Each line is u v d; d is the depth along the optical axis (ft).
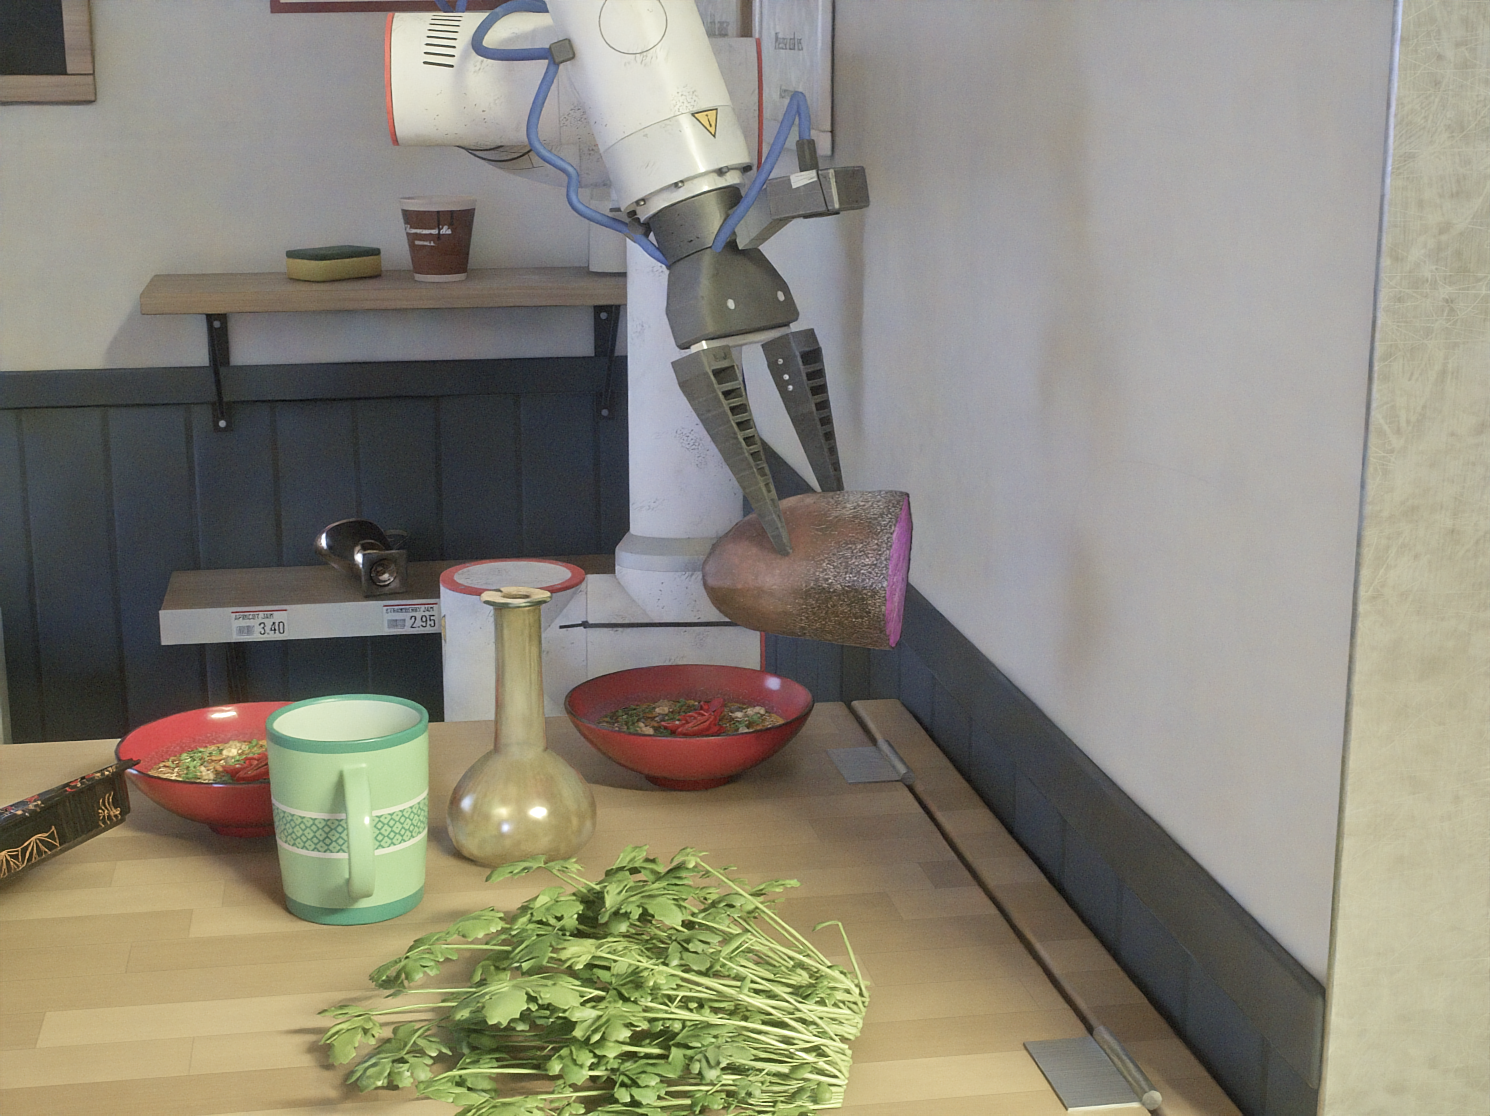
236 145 8.543
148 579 8.887
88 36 8.304
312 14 8.476
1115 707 3.912
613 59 4.020
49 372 8.605
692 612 5.748
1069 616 4.145
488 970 3.629
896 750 5.024
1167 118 3.547
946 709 5.071
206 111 8.495
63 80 8.326
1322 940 3.096
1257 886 3.316
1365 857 3.006
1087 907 4.127
